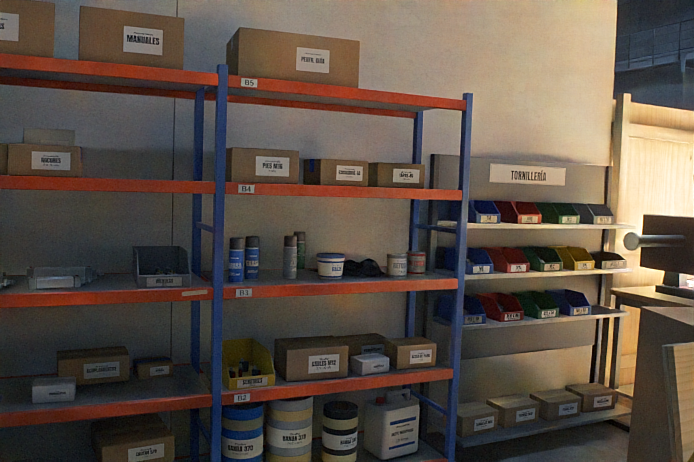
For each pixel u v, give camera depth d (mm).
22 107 2749
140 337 3055
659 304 3856
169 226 3071
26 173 2265
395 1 3491
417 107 3230
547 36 3971
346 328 3532
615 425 4003
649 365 3242
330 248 3449
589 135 4192
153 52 2435
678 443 1380
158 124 3008
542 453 3571
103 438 2556
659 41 23557
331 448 2963
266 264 3300
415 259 3146
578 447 3665
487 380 3993
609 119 4260
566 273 3650
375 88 3484
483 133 3818
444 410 3202
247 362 2921
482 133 3815
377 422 3122
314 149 3361
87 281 2472
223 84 2510
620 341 4204
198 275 2992
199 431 3220
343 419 2947
